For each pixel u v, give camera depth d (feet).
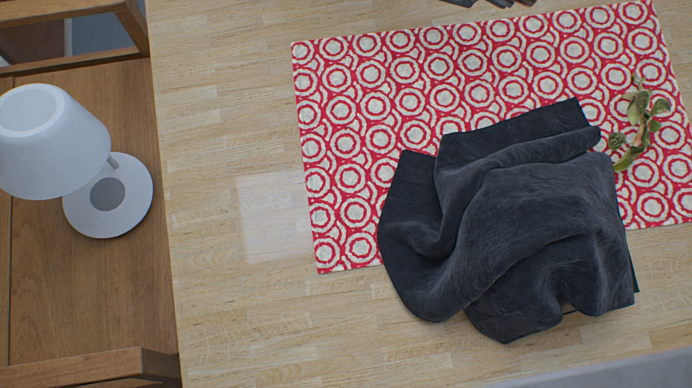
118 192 4.379
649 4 3.252
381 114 3.135
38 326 4.179
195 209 3.045
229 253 2.971
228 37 3.323
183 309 2.902
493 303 2.576
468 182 2.684
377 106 3.149
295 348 2.826
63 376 3.441
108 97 4.667
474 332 2.811
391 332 2.828
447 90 3.158
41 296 4.239
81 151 3.437
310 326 2.852
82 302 4.214
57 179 3.403
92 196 4.378
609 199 2.638
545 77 3.155
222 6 3.382
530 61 3.185
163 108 3.216
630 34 3.205
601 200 2.581
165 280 4.233
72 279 4.264
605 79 3.137
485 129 3.071
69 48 6.562
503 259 2.432
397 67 3.209
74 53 6.549
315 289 2.902
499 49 3.214
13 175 3.363
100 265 4.285
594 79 3.139
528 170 2.638
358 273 2.915
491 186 2.618
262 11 3.362
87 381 3.432
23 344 4.147
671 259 2.869
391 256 2.901
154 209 4.388
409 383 2.759
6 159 3.310
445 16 3.302
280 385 2.781
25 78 4.748
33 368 3.462
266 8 3.366
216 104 3.209
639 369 0.551
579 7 3.281
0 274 4.298
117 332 4.143
